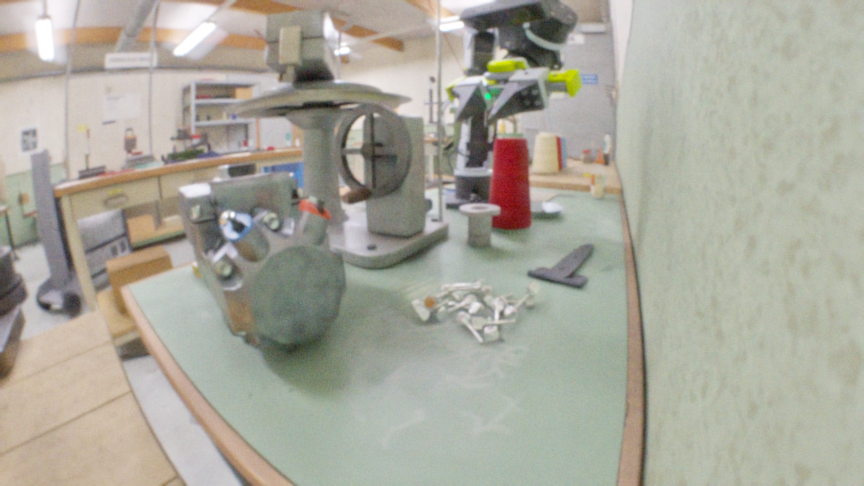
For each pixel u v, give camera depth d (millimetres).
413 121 458
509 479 135
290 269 205
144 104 2545
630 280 371
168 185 1199
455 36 6273
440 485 133
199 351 220
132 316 265
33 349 141
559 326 284
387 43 6353
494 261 451
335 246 451
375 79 7383
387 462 147
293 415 174
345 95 429
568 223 645
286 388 198
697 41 139
